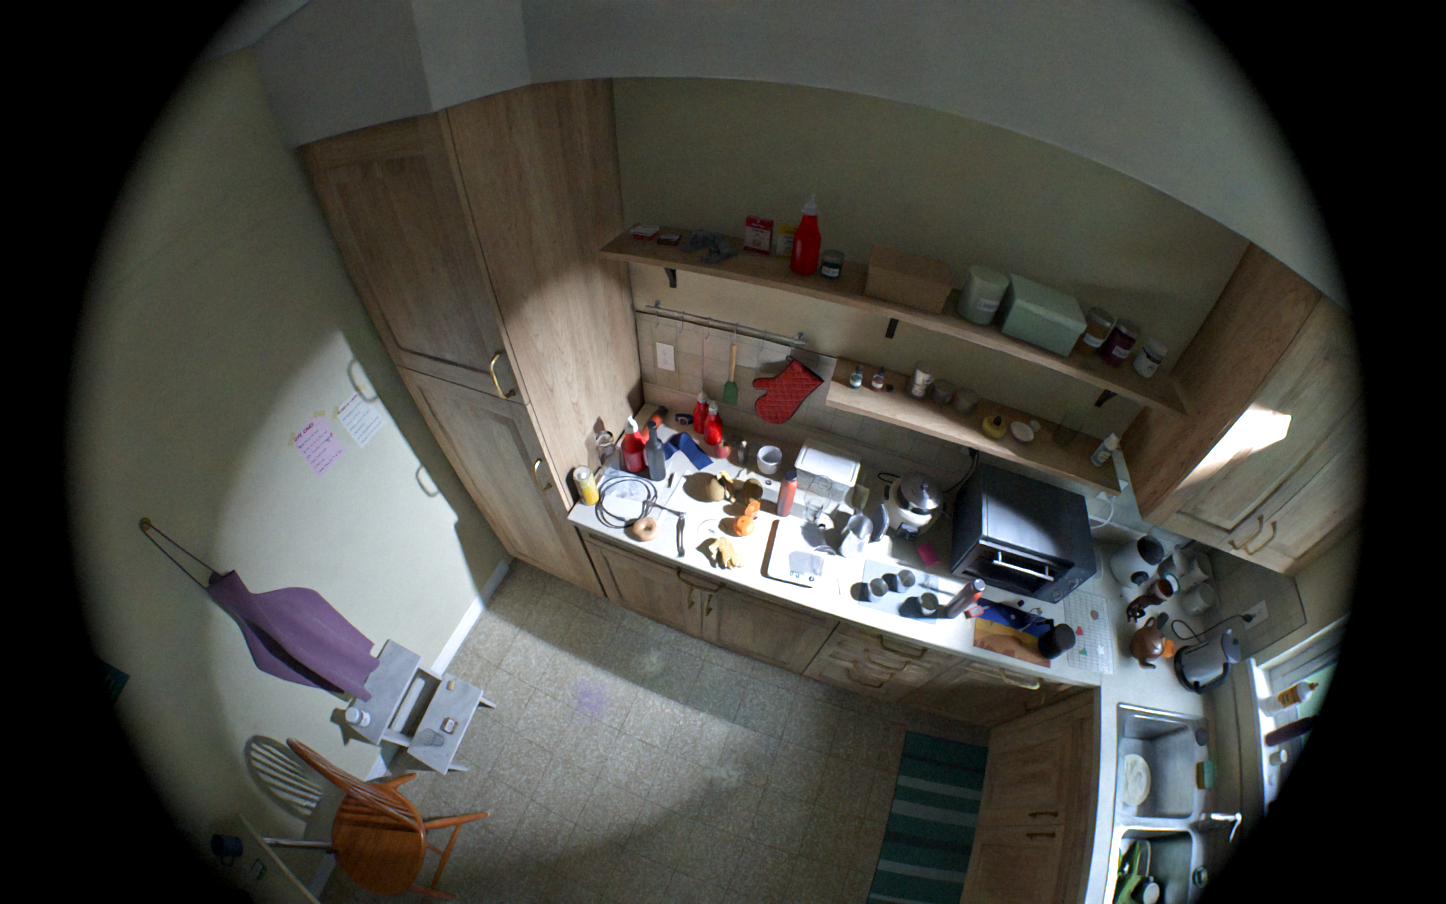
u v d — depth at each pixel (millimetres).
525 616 2168
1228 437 691
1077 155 731
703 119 1012
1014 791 1311
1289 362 511
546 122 852
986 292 918
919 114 828
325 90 581
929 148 875
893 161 931
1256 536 752
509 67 678
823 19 530
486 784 1619
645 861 1468
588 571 1908
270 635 934
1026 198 856
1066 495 1282
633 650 2084
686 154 1098
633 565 1655
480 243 823
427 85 546
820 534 1462
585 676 1989
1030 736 1384
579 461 1513
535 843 1478
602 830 1543
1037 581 1233
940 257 1055
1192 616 1193
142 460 596
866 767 1726
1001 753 1534
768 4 536
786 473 1392
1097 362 919
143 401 578
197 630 769
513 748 1741
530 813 1561
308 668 1171
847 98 862
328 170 775
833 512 1540
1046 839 1001
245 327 808
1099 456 1097
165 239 529
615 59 673
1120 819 806
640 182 1202
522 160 837
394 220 825
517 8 615
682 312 1450
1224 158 382
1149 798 945
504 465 1471
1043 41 424
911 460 1567
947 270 989
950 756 1723
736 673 2024
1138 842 842
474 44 581
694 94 968
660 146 1102
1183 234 707
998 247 970
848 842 1515
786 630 1590
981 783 1624
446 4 487
